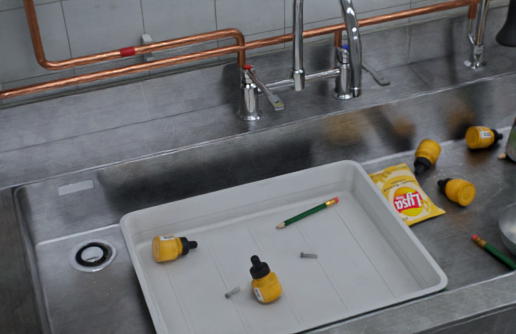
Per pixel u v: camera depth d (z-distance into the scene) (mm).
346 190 1767
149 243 1660
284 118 1745
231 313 1504
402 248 1581
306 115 1751
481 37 1843
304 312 1501
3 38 1552
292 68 1727
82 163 1638
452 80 1846
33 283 1378
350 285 1552
